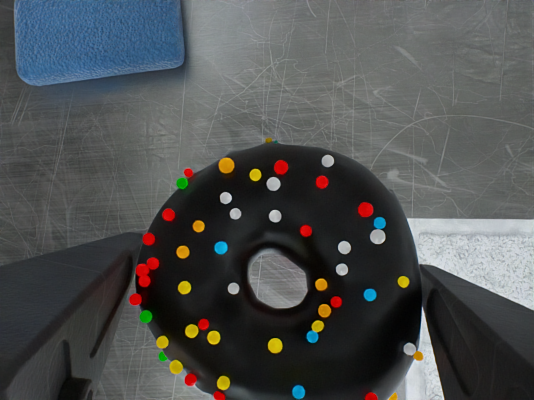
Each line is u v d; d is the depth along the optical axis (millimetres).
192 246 91
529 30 331
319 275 96
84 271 80
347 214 96
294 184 96
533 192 314
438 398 295
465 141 322
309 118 332
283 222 95
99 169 337
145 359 314
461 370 84
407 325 94
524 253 304
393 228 97
